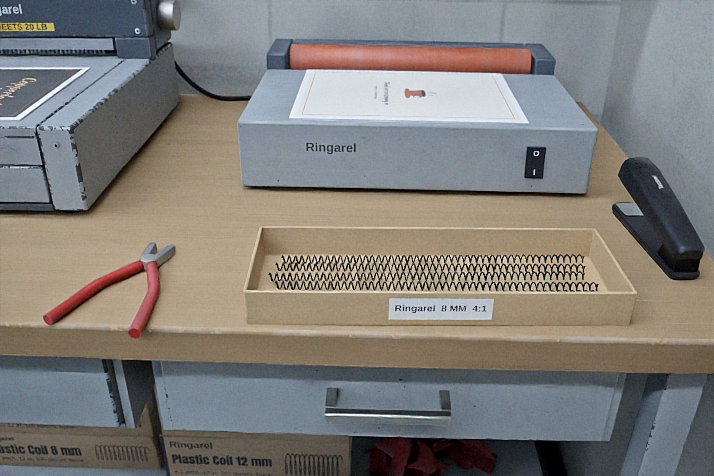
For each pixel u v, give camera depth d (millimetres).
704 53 859
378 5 1177
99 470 1264
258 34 1206
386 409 682
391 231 687
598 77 1226
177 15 1002
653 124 1020
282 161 815
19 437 1232
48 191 756
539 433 692
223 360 606
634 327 600
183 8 1188
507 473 1272
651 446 697
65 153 731
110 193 831
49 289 643
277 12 1187
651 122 1028
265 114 814
